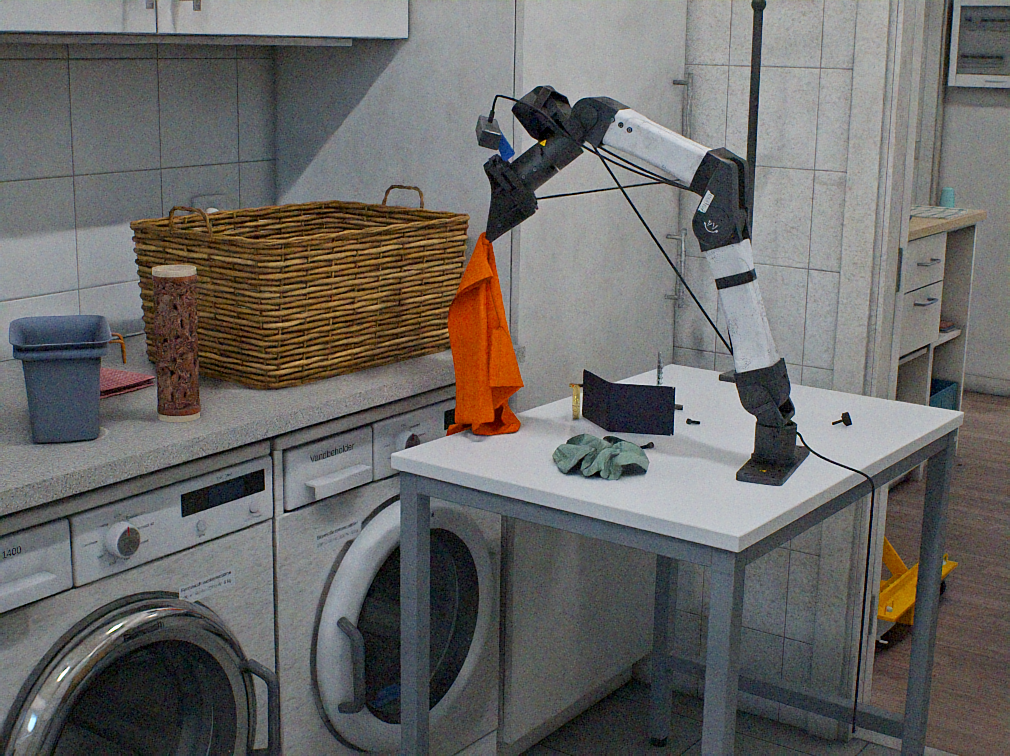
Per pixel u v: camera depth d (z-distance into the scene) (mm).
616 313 2886
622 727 3085
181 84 2648
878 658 3457
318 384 2275
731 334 2134
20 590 1763
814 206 2865
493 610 2652
